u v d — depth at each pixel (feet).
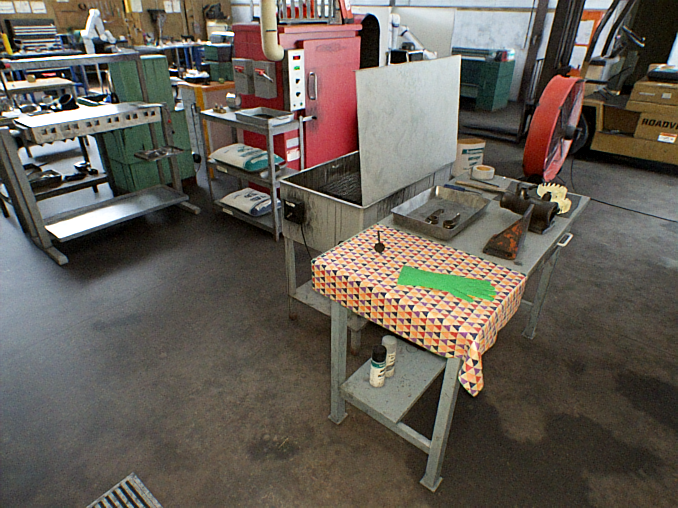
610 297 9.771
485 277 4.996
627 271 10.754
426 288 4.784
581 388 7.411
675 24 32.158
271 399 7.117
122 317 8.910
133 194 13.209
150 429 6.580
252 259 11.007
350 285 4.959
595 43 16.716
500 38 29.202
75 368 7.651
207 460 6.147
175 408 6.929
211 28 41.504
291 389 7.308
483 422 6.778
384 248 5.422
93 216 11.923
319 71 12.200
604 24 16.311
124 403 6.999
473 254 5.462
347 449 6.333
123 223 12.694
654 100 16.308
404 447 6.375
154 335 8.442
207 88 15.122
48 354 7.943
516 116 26.007
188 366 7.735
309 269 10.630
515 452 6.326
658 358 8.074
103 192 14.738
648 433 6.636
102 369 7.640
